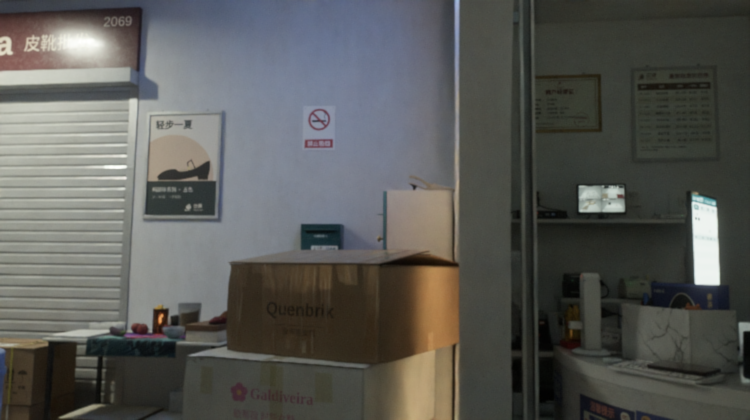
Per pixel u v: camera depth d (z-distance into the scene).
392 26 4.091
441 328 2.392
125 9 4.317
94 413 3.702
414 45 4.058
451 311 2.491
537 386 2.133
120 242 4.192
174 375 4.053
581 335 2.032
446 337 2.433
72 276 4.215
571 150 3.465
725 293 1.681
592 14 3.420
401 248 3.026
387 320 1.990
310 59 4.144
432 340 2.310
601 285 3.316
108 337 3.640
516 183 3.488
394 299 2.040
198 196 4.146
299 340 2.078
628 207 3.394
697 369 1.534
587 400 1.812
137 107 4.271
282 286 2.132
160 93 4.263
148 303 4.125
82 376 4.130
